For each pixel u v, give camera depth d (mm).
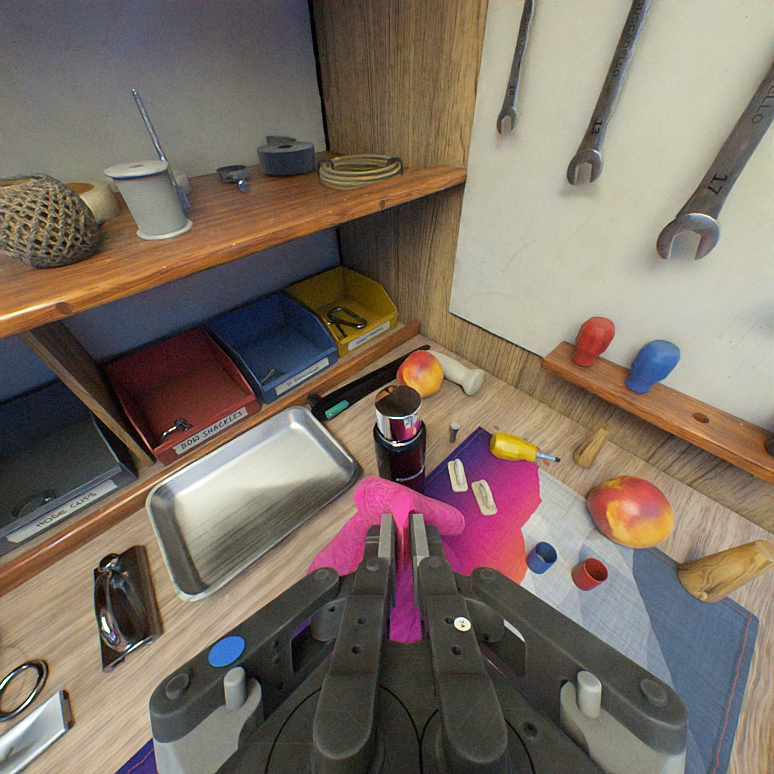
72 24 337
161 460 433
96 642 308
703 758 246
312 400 487
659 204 291
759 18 212
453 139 407
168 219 296
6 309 195
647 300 333
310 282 661
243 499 404
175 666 294
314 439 464
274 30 450
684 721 69
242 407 470
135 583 330
